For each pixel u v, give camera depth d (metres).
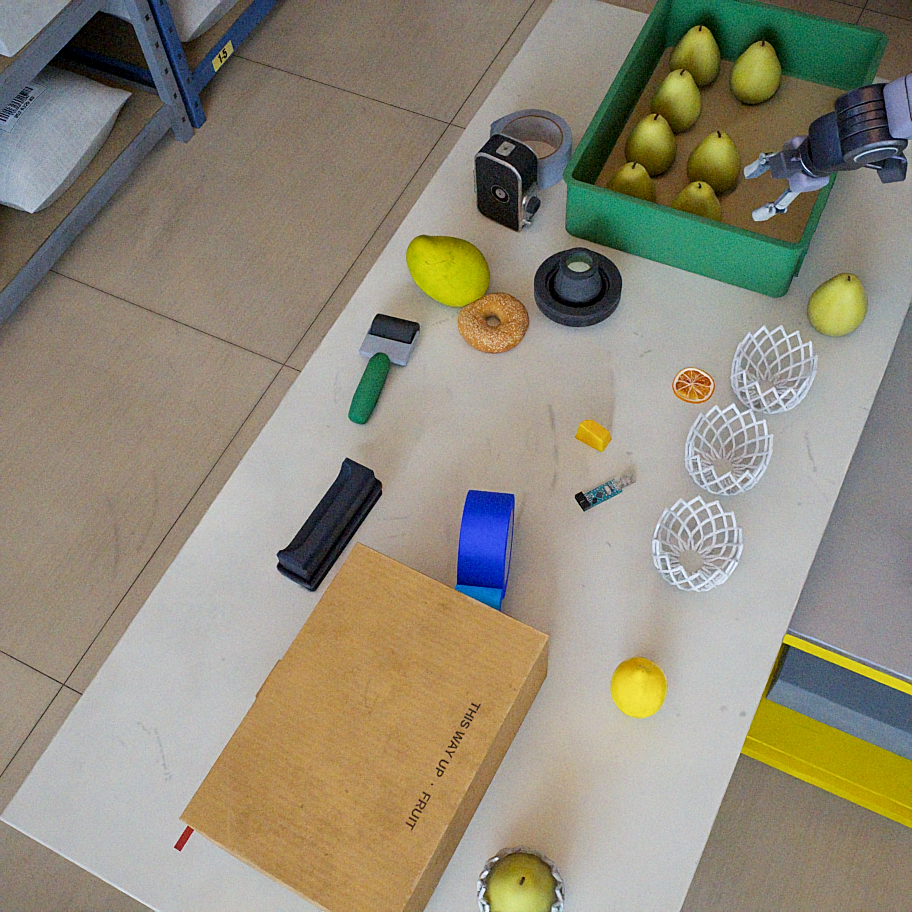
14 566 2.173
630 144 1.452
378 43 2.875
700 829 1.067
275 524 1.263
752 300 1.381
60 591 2.139
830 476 1.250
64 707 2.021
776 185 1.464
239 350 2.404
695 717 1.122
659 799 1.084
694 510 1.239
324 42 2.890
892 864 1.799
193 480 2.246
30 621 2.111
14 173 2.353
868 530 1.340
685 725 1.119
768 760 1.701
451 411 1.326
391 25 2.908
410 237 1.467
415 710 1.019
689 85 1.461
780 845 1.824
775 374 1.318
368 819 0.973
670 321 1.372
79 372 2.401
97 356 2.420
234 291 2.488
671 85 1.464
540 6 2.909
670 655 1.157
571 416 1.312
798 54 1.533
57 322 2.475
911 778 1.654
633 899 1.040
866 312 1.315
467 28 2.883
